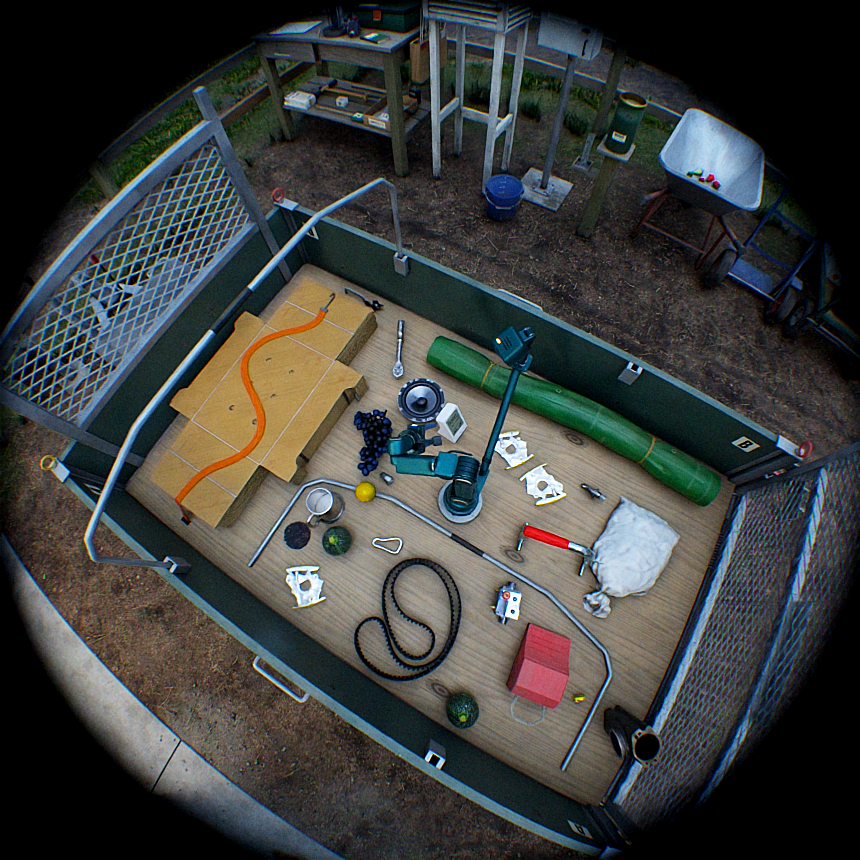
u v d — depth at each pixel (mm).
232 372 1397
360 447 1408
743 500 1274
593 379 1324
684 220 2448
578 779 1054
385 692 1130
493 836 1417
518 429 1415
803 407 1996
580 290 2260
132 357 1170
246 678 1646
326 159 2704
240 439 1312
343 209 2520
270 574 1274
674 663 1154
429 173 2616
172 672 1651
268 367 1400
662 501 1318
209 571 1192
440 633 1206
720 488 1325
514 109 2162
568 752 1077
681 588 1224
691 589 1221
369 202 2534
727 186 2079
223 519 1262
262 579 1269
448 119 2828
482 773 928
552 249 2365
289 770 1520
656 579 1237
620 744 948
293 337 1437
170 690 1625
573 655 1173
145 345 1188
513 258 2345
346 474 1377
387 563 1278
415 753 847
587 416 1310
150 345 1206
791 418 1976
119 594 1765
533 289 2266
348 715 873
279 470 1274
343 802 1476
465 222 2449
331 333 1438
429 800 1476
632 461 1366
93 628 1709
